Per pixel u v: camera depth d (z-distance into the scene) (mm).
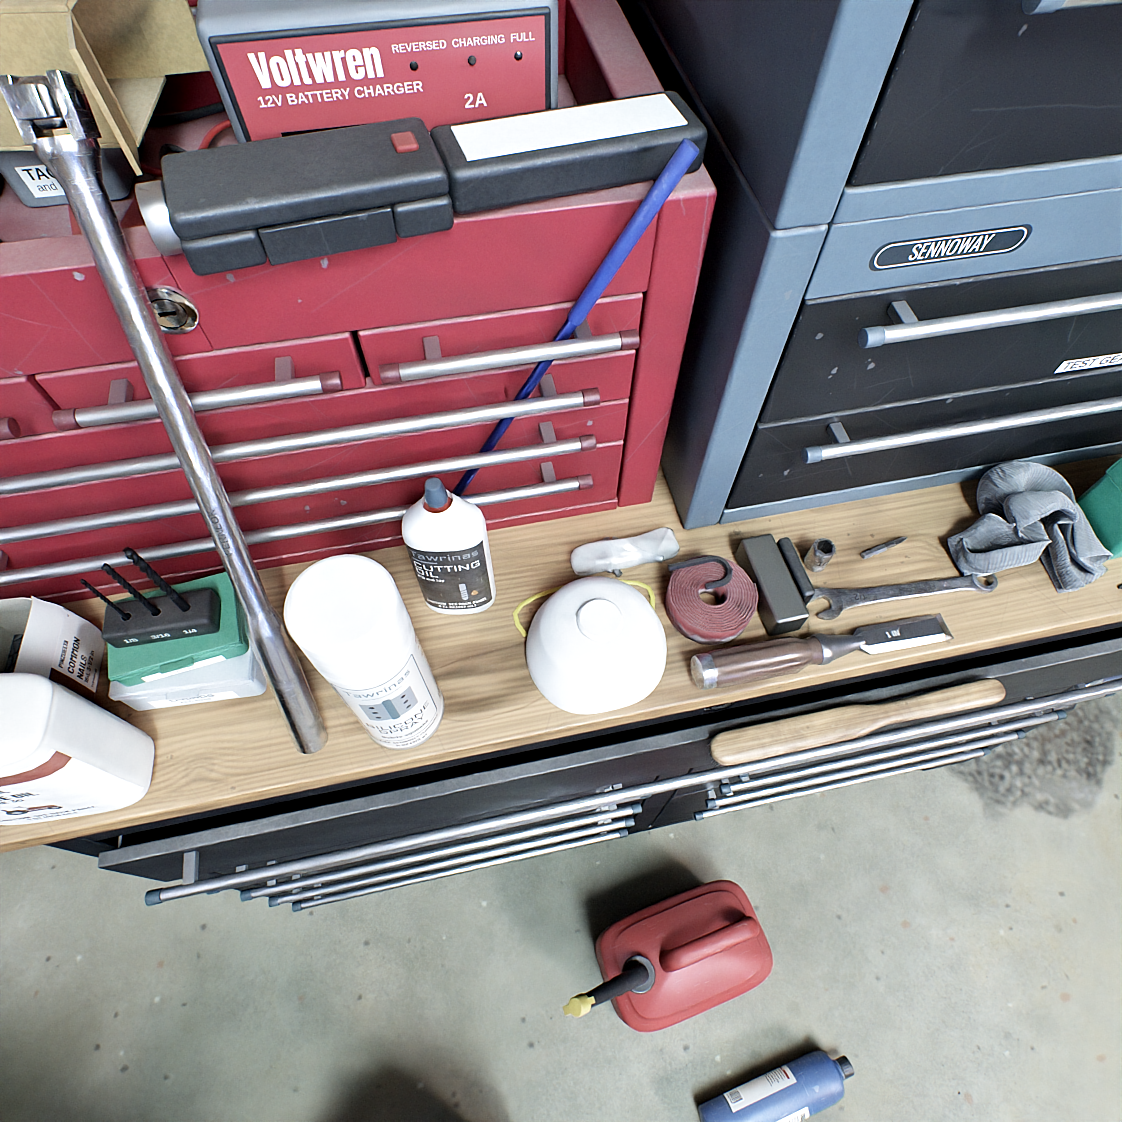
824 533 660
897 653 600
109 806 507
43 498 498
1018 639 622
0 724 410
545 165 369
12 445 452
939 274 443
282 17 357
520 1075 1214
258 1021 1249
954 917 1345
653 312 469
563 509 652
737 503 635
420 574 553
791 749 636
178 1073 1210
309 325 421
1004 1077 1221
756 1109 1137
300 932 1319
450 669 588
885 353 498
